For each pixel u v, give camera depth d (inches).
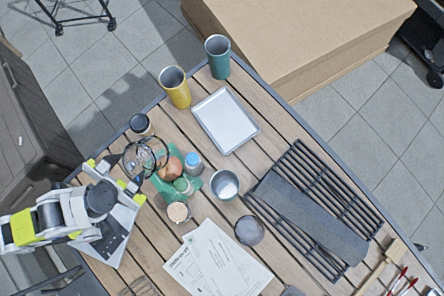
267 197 34.93
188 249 34.94
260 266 33.80
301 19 50.72
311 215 33.25
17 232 20.29
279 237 34.58
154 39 75.84
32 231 19.87
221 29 52.89
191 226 35.71
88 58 76.26
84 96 73.30
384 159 63.41
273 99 38.98
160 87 72.03
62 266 62.70
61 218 20.15
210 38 34.55
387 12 49.87
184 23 76.42
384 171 62.72
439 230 57.66
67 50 77.81
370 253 32.99
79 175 38.41
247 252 34.44
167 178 35.00
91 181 38.07
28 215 20.22
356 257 31.84
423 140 63.58
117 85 73.21
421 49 64.75
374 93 67.60
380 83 68.15
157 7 78.70
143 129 34.94
